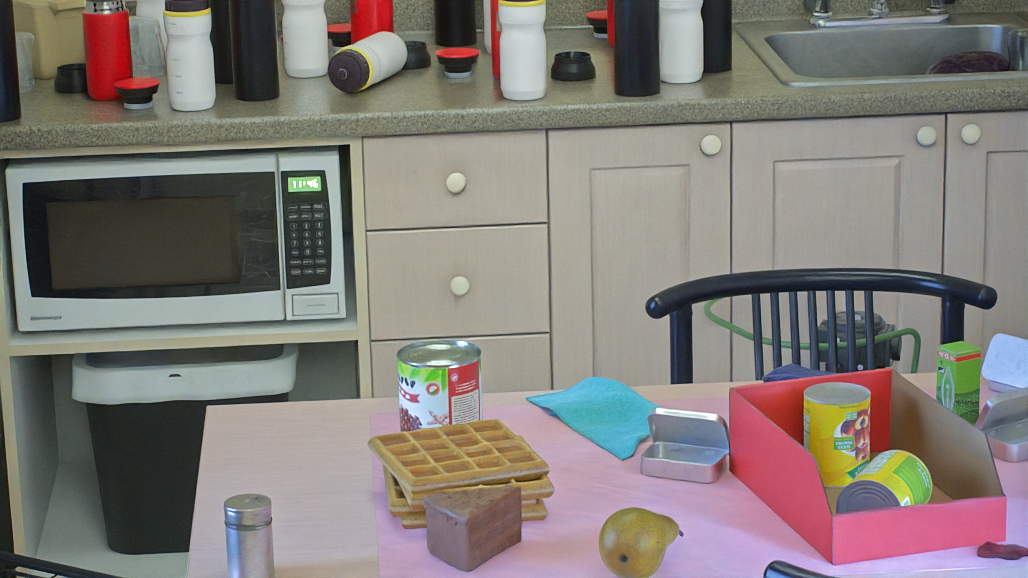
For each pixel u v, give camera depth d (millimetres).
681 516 2933
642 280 4205
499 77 4267
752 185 4175
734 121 4151
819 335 4041
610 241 4182
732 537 2869
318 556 2846
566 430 3216
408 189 4130
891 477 2827
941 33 4597
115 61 4164
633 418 3230
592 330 4222
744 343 4249
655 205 4172
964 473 2920
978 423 3104
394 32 4655
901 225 4220
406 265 4165
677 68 4199
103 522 4537
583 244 4179
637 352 4239
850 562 2790
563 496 3001
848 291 3632
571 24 4678
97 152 4072
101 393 4268
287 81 4299
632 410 3246
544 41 4106
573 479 3053
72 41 4365
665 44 4197
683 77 4204
